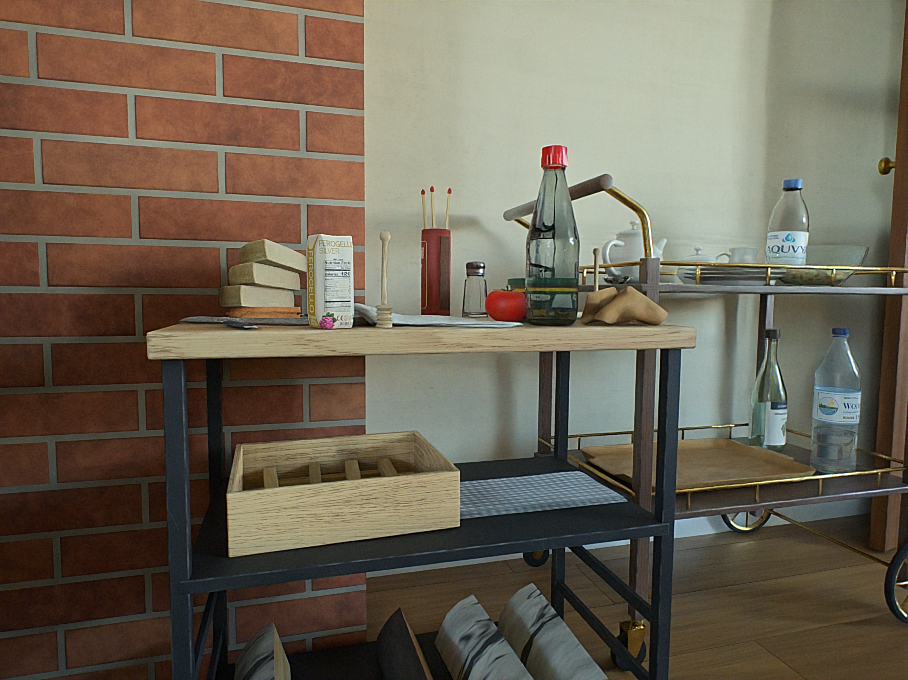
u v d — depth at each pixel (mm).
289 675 923
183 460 603
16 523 878
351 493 704
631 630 1037
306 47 939
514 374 1465
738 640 1151
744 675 1045
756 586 1366
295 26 932
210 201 917
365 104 1310
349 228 981
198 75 899
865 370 1792
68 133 857
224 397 947
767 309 1576
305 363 978
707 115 1562
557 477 949
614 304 752
